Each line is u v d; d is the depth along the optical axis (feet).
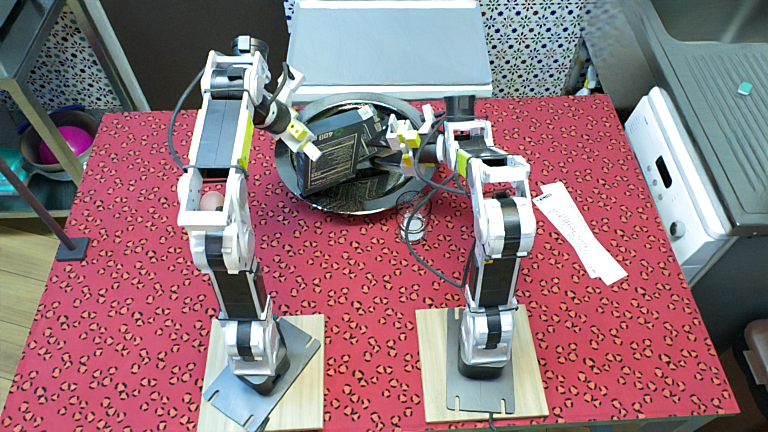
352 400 3.477
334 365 3.608
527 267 4.035
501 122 4.889
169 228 4.232
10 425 3.388
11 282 7.007
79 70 7.337
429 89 5.250
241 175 2.494
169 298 3.888
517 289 3.931
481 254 2.789
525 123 4.882
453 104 3.465
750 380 4.852
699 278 4.582
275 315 3.724
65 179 6.706
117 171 4.560
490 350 3.318
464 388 3.439
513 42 7.196
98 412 3.434
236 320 2.996
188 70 7.793
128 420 3.406
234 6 7.004
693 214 4.339
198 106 8.343
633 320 3.794
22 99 5.312
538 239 4.176
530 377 3.513
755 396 4.797
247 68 2.732
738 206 4.036
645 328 3.760
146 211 4.325
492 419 3.332
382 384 3.536
